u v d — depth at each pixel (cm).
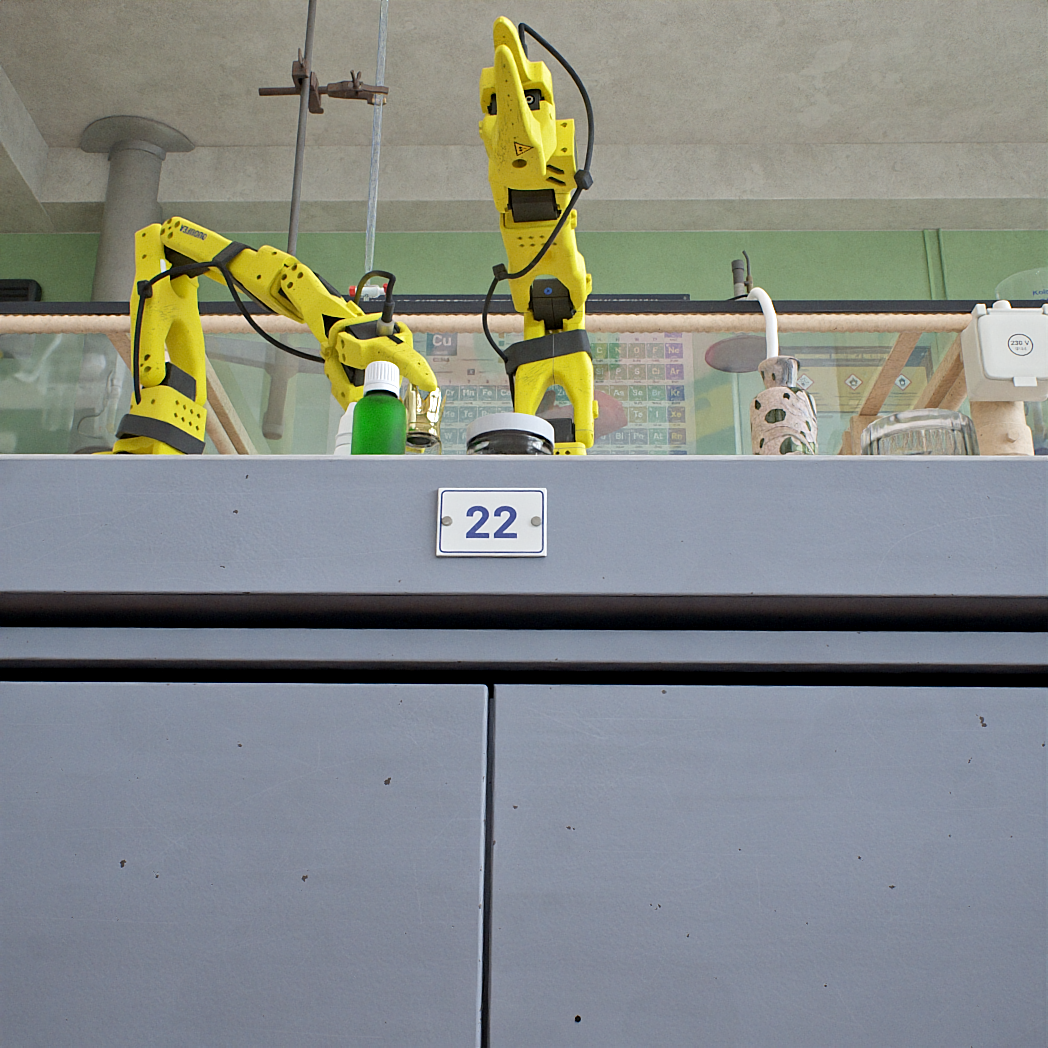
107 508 71.6
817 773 67.9
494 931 65.5
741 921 65.4
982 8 448.5
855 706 69.2
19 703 70.3
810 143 519.3
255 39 467.1
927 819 67.0
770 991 64.2
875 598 69.2
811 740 68.6
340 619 74.1
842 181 512.2
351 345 85.0
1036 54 469.6
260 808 68.0
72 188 519.8
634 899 65.9
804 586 69.0
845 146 518.1
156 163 520.2
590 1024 63.8
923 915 65.3
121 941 65.8
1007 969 64.3
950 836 66.6
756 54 471.4
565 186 90.1
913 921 65.2
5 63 480.6
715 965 64.7
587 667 71.4
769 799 67.5
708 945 65.0
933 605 70.2
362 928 65.7
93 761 69.1
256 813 67.9
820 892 65.8
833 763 68.1
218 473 72.1
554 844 67.0
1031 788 67.4
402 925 65.7
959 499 70.5
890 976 64.3
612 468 71.7
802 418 83.5
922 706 69.1
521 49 82.3
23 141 501.8
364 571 69.9
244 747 69.2
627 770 68.2
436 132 515.6
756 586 69.1
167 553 70.5
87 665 72.3
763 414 84.2
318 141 521.8
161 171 521.7
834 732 68.7
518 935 65.4
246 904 66.3
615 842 66.9
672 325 147.2
